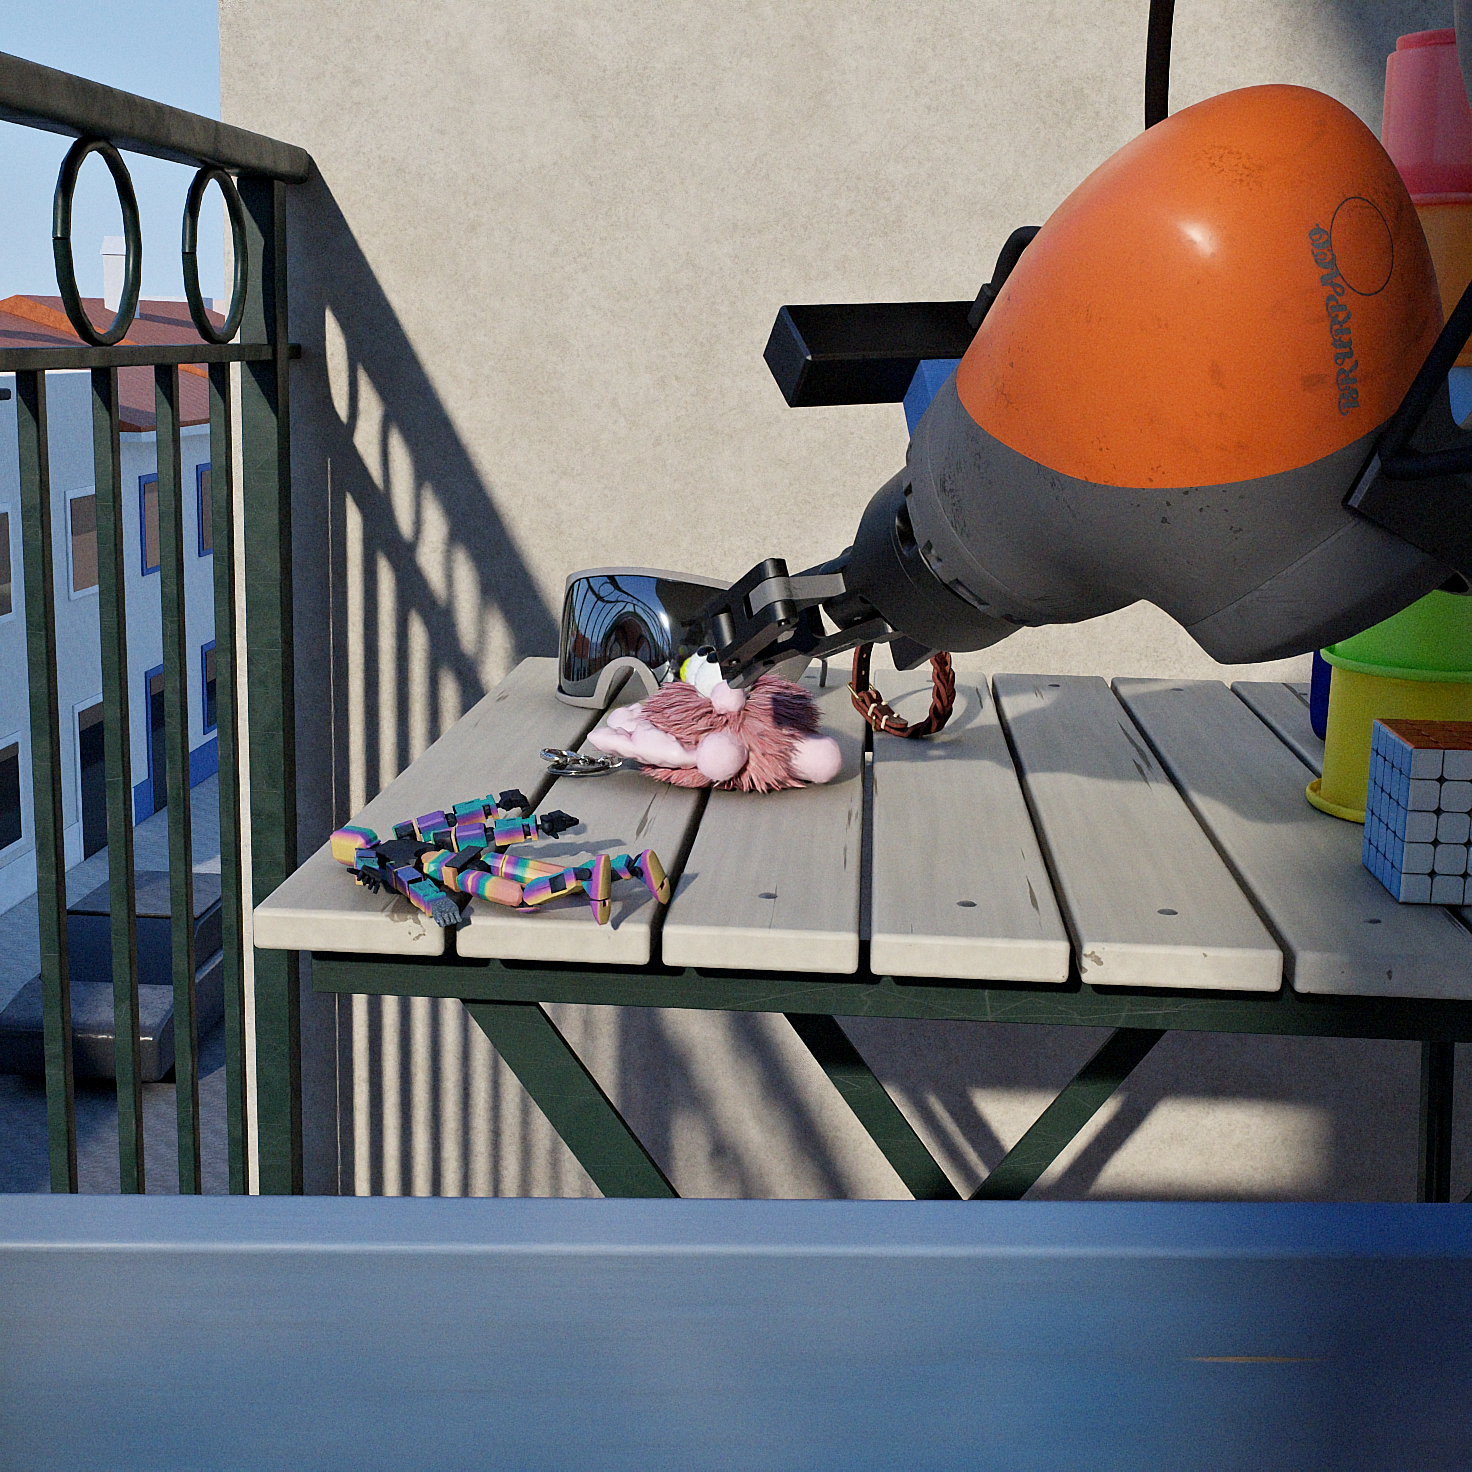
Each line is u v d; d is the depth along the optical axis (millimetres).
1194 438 581
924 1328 344
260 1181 1667
